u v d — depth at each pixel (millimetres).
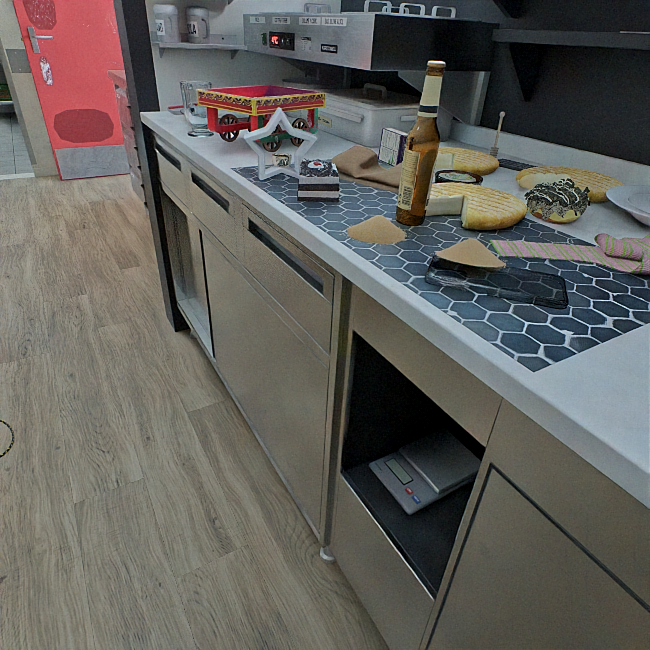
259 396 1229
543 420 407
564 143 1123
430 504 861
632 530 394
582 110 1067
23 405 1631
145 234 2990
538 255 654
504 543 540
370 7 1593
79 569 1155
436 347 560
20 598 1091
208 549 1214
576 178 923
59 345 1939
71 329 2042
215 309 1410
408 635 823
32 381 1740
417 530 814
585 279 604
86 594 1106
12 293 2282
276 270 909
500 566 557
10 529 1237
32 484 1358
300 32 1286
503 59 1208
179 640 1032
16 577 1132
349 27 1098
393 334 633
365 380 808
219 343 1473
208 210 1214
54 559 1174
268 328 1036
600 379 426
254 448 1512
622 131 1006
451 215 797
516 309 528
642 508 381
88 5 3413
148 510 1303
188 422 1598
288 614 1088
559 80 1096
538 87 1145
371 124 1205
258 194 851
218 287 1318
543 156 1155
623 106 992
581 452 382
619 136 1013
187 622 1064
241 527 1272
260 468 1445
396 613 844
